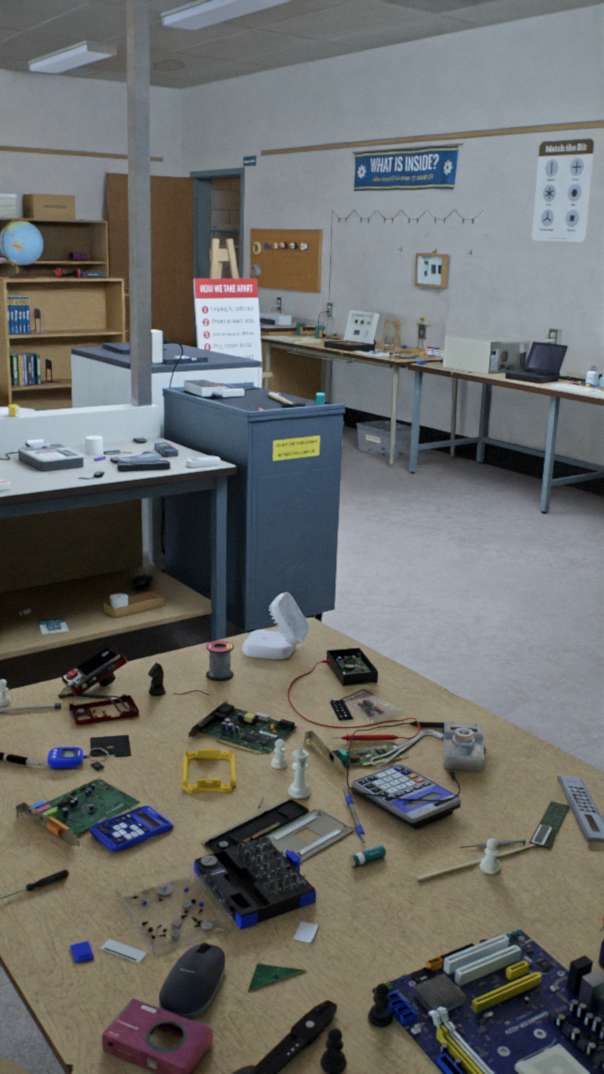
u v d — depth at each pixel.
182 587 3.632
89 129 9.195
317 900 1.172
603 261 5.945
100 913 1.135
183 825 1.315
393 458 6.803
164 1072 0.907
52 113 8.950
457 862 1.254
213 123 9.235
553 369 5.816
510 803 1.392
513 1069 0.929
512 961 1.072
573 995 1.026
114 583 3.649
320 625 2.022
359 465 6.804
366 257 7.731
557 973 1.058
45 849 1.251
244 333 5.679
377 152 7.421
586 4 5.709
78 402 4.413
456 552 4.948
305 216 8.291
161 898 1.166
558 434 6.432
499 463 6.880
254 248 8.897
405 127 7.158
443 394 7.256
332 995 1.021
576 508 5.867
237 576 3.504
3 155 8.788
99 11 6.327
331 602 3.729
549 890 1.202
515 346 6.109
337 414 3.517
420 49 6.914
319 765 1.480
